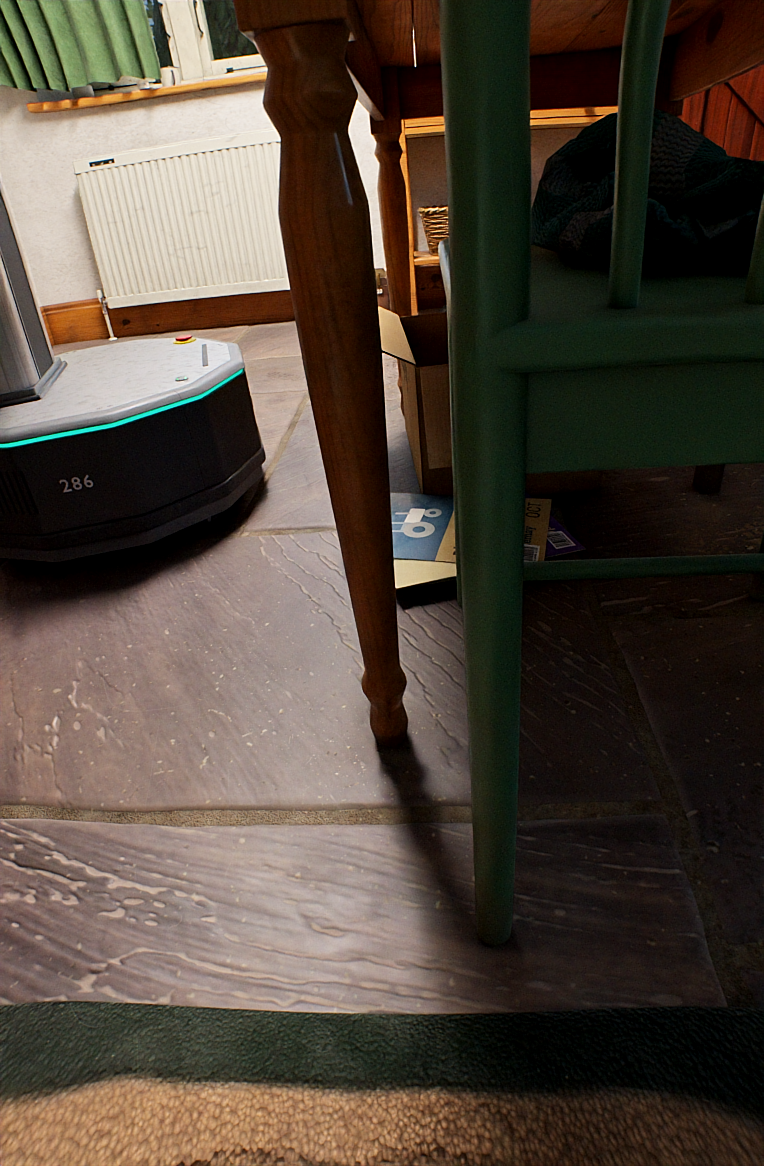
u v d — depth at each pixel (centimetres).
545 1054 39.3
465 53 20.6
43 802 62.8
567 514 104.7
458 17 20.1
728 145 237.1
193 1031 42.2
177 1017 43.1
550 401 28.9
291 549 102.9
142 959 48.2
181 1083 39.7
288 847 56.6
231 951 48.6
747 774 58.2
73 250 264.0
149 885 54.0
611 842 54.0
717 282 31.6
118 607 92.8
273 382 191.6
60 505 93.9
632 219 24.7
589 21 93.2
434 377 97.8
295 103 35.2
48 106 232.2
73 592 97.5
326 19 32.7
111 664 81.5
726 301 27.4
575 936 47.2
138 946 49.1
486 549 31.5
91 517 96.1
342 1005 44.4
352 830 57.6
